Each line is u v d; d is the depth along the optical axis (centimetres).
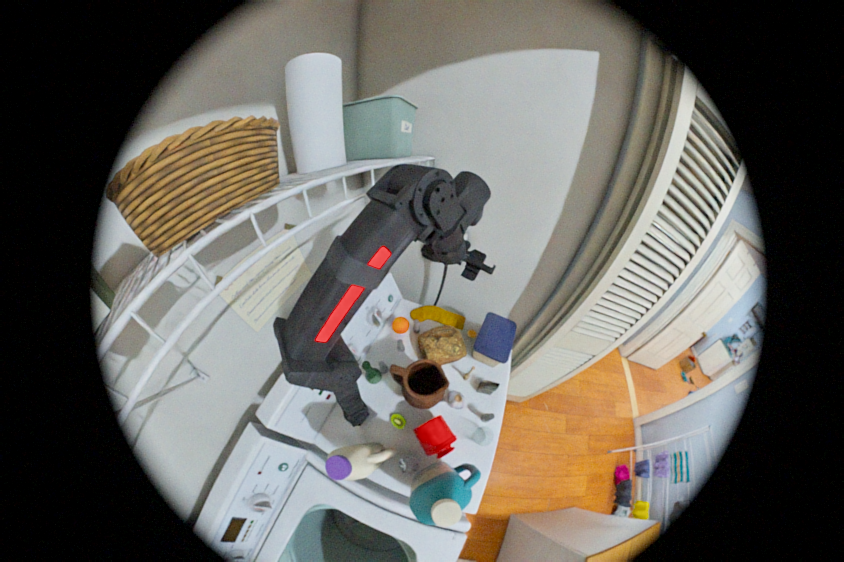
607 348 50.9
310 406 36.7
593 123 21.7
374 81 32.0
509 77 23.1
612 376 123.7
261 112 16.4
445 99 32.9
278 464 22.4
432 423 37.4
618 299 37.8
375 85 33.0
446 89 30.7
